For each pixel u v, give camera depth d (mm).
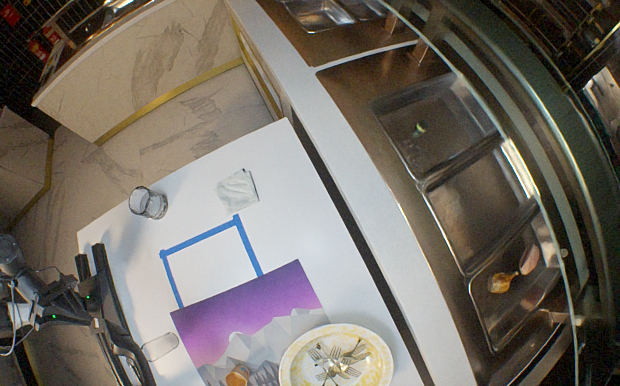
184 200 670
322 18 975
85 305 462
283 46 795
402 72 740
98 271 566
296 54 779
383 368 457
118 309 552
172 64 1537
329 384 500
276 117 1460
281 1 896
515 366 420
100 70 1169
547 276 549
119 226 651
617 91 620
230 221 647
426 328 507
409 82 726
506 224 624
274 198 663
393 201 613
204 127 1739
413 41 801
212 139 1703
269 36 818
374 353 503
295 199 660
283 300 579
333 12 941
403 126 781
